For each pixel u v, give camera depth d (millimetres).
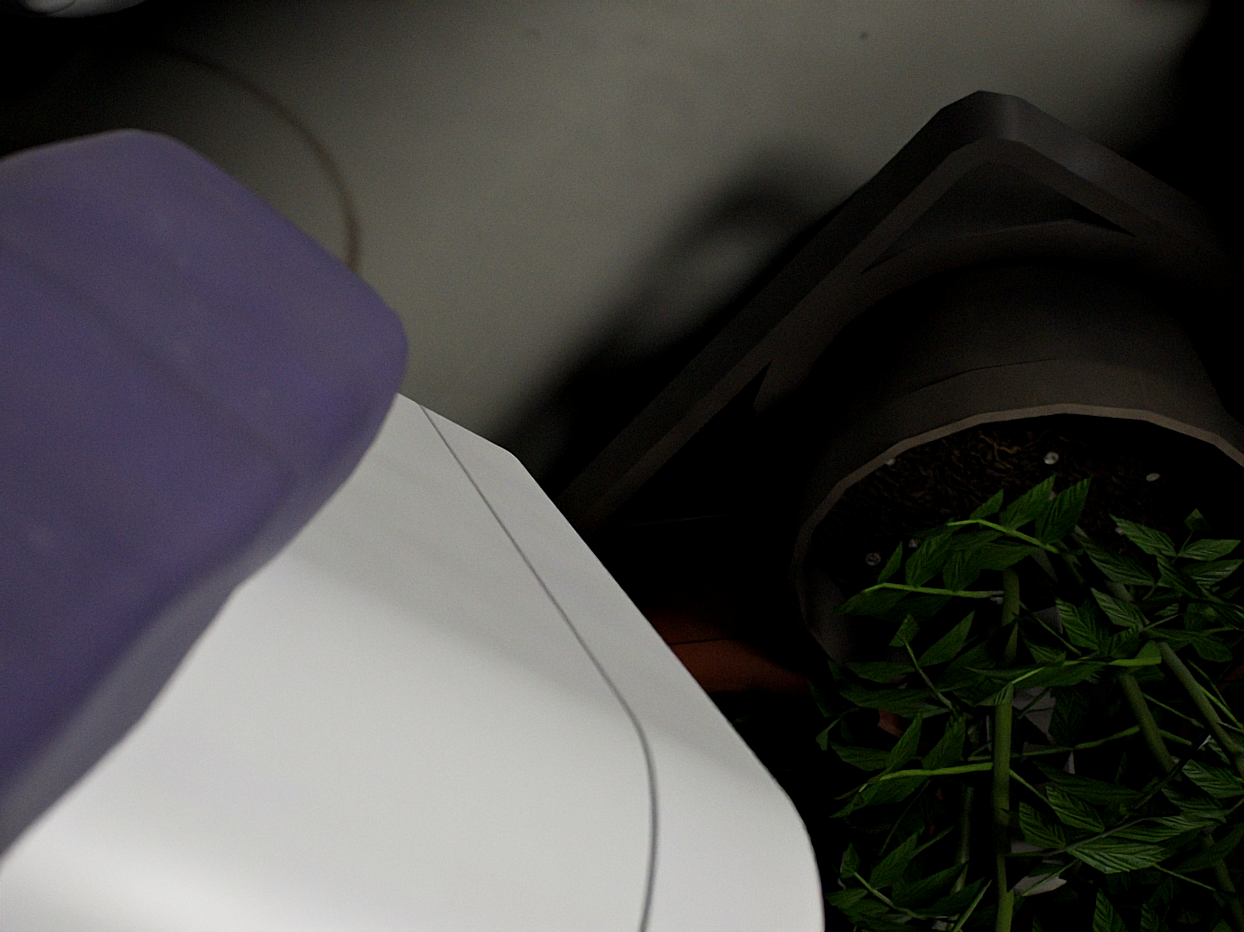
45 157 78
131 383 55
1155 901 365
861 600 349
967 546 358
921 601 369
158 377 57
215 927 79
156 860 79
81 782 55
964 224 394
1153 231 376
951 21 397
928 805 379
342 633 89
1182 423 355
